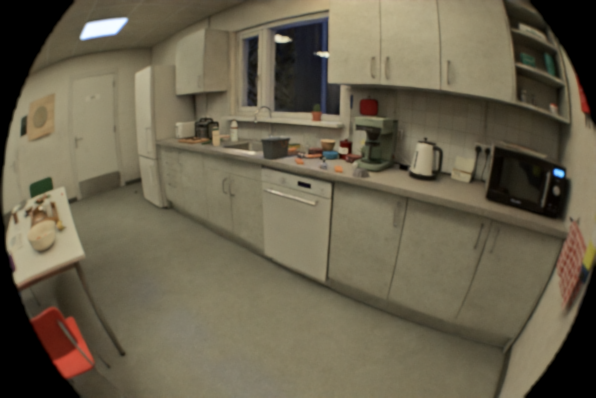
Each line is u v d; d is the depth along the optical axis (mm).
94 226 2678
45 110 2474
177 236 2644
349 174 1571
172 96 3003
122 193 3831
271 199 1998
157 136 2988
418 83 1397
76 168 3327
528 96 1176
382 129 1546
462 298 1294
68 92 2818
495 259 1135
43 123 2512
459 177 1534
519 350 912
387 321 1624
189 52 2634
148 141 3009
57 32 1234
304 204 1816
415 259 1437
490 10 936
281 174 1867
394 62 1443
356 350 1404
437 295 1393
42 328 397
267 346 1432
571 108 774
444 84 1303
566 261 647
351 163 1837
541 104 1121
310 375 1237
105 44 2791
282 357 1357
